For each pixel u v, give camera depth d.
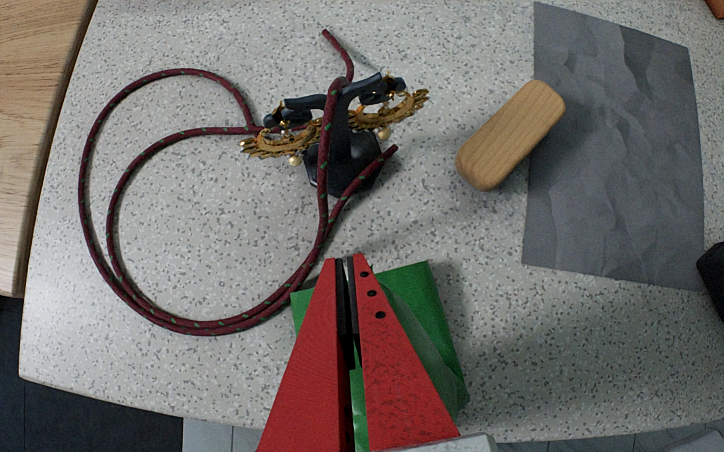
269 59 0.331
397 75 0.324
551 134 0.309
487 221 0.298
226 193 0.308
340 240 0.298
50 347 0.287
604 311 0.281
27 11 0.360
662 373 0.268
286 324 0.287
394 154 0.310
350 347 0.107
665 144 0.305
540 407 0.269
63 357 0.285
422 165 0.308
